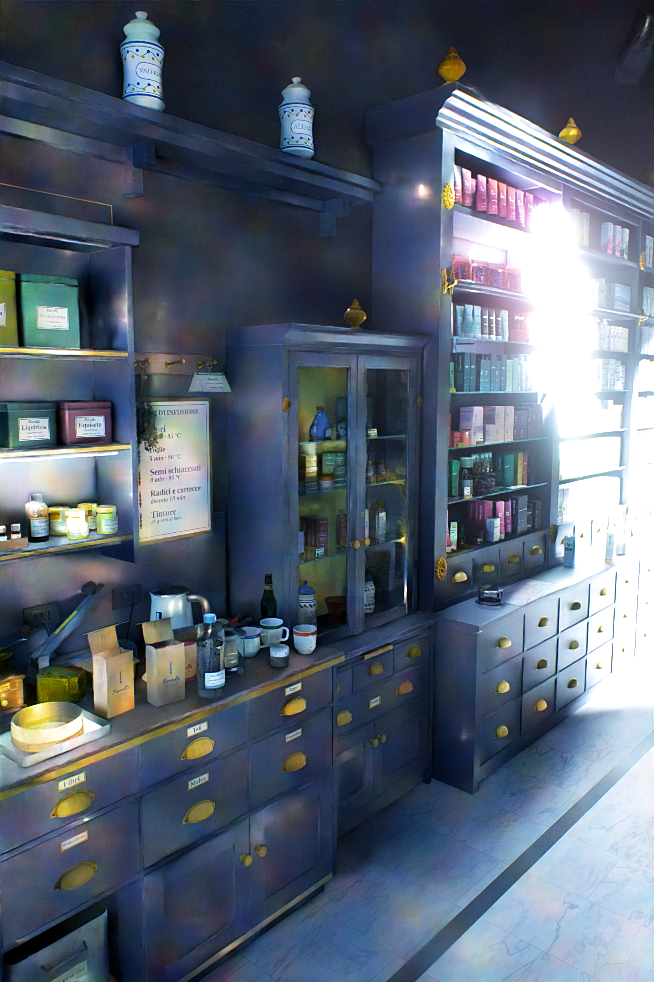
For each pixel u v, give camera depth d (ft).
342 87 10.617
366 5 10.841
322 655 8.318
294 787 8.163
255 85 9.454
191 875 7.211
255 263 9.702
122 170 8.174
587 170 13.386
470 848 9.778
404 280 11.032
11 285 6.834
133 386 7.699
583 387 14.871
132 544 7.882
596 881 9.127
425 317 10.851
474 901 8.772
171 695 7.052
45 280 7.050
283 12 9.694
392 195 11.035
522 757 12.175
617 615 14.827
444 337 10.840
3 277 6.764
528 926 8.367
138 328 8.501
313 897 8.825
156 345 8.697
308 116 9.412
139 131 7.664
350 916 8.524
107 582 8.409
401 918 8.492
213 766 7.266
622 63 10.854
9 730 6.462
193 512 9.214
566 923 8.414
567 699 13.382
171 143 7.961
